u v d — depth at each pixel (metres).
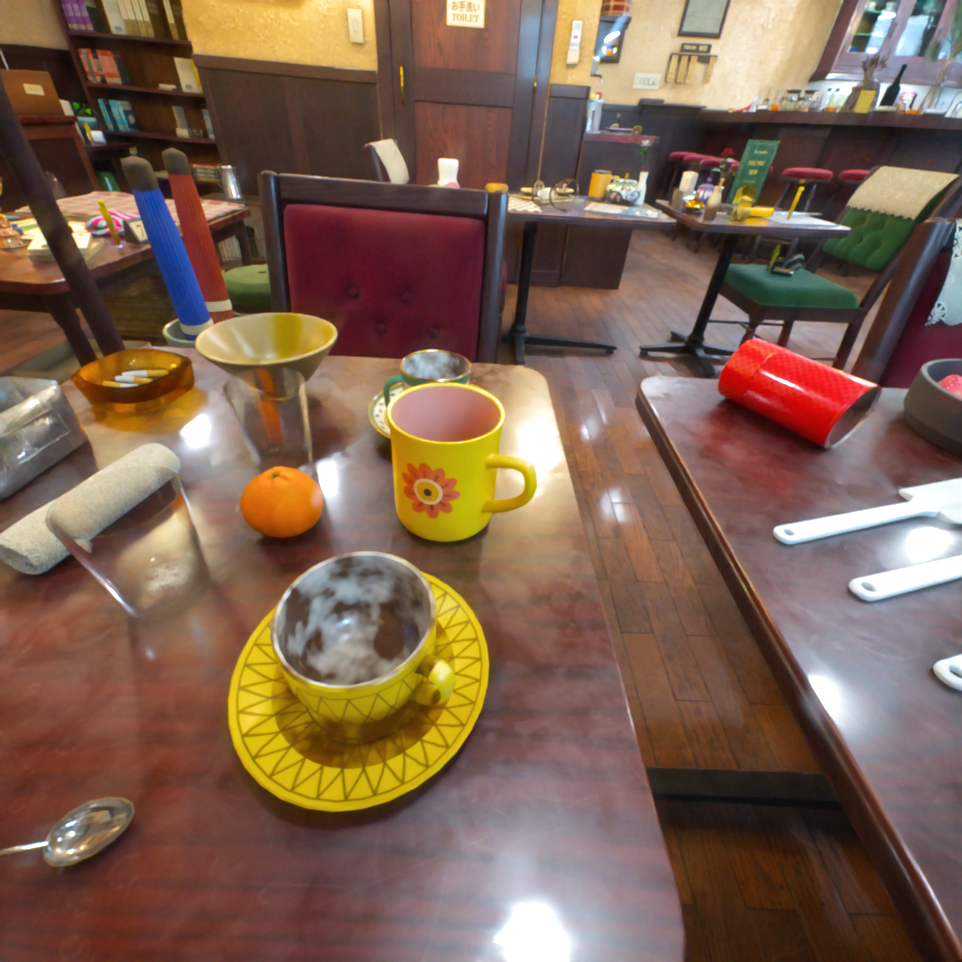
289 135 2.688
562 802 0.234
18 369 1.411
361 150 2.725
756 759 0.851
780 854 0.745
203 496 0.397
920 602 0.349
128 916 0.195
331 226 0.864
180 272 1.075
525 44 2.444
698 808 0.785
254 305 1.496
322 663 0.267
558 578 0.348
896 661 0.309
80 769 0.235
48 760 0.238
